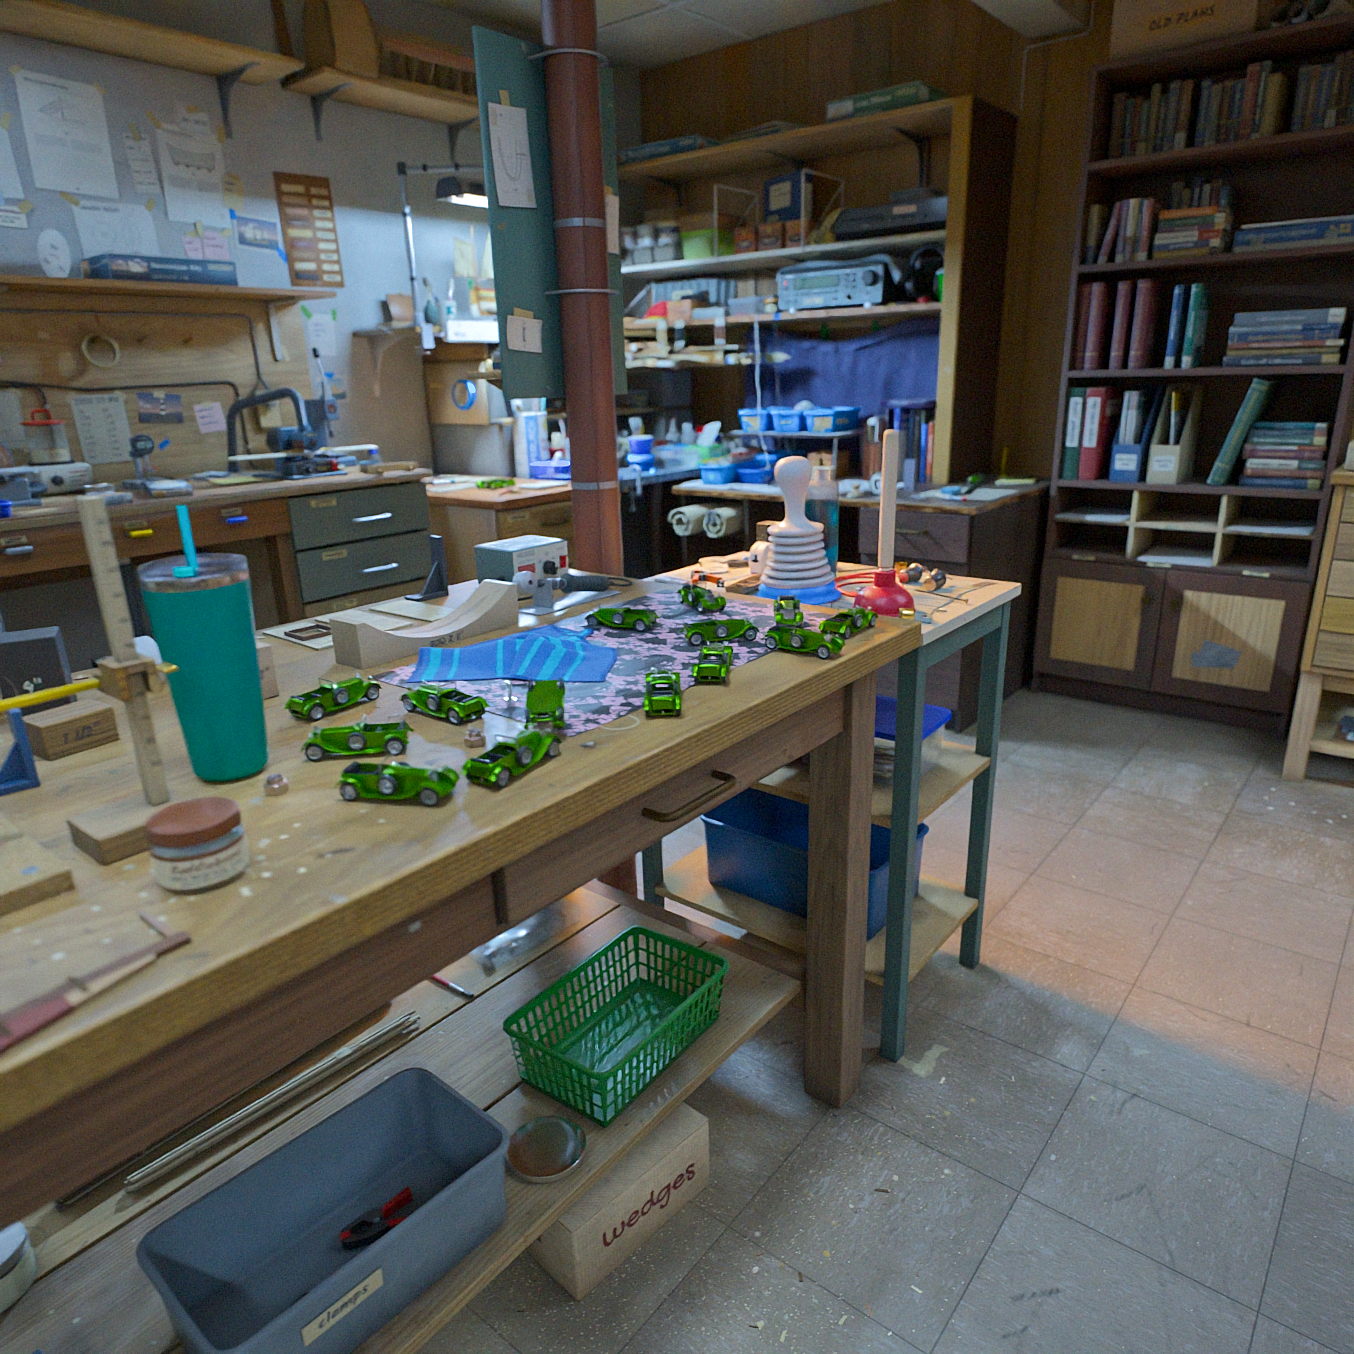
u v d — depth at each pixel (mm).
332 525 2711
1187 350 2890
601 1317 1216
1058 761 2856
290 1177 1065
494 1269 1047
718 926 2061
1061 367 3391
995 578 3086
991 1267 1268
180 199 2817
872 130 3314
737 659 1204
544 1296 1246
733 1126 1516
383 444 3497
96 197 2653
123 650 737
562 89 1571
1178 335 2927
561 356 1760
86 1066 554
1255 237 2712
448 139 3480
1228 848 2326
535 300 1688
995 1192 1382
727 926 2060
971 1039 1696
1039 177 3272
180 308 2848
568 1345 1182
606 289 1684
